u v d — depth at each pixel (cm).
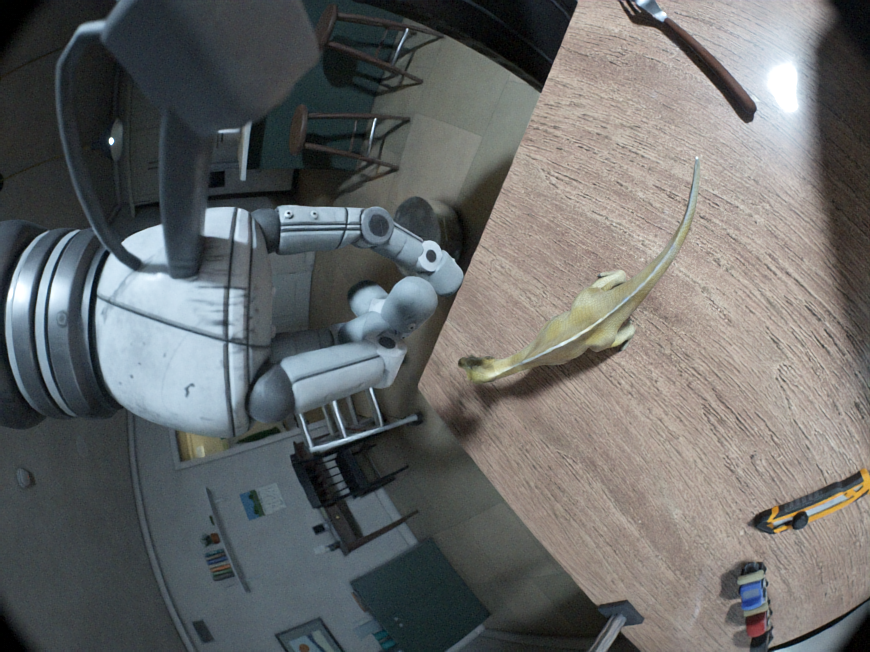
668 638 17.6
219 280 5.3
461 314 42.5
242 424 6.4
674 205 18.4
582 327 18.0
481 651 158.4
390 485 277.4
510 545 152.1
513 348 36.4
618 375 26.1
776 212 10.9
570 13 28.2
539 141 26.9
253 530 210.4
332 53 128.4
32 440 48.6
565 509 33.2
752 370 15.0
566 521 33.2
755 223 12.9
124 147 182.6
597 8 14.9
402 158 161.1
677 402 21.2
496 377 25.6
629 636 23.2
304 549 217.8
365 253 217.5
